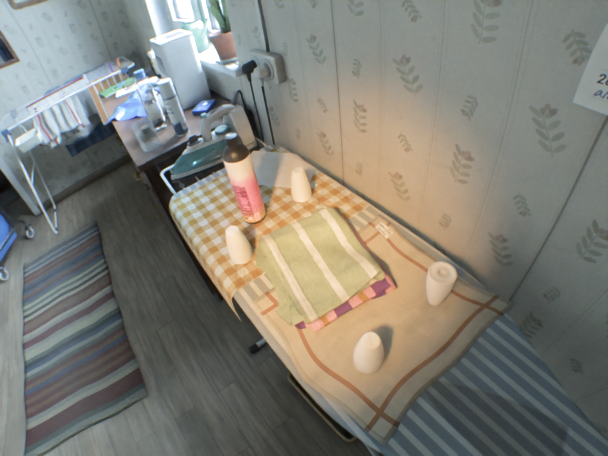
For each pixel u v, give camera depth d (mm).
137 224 2134
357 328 520
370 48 582
